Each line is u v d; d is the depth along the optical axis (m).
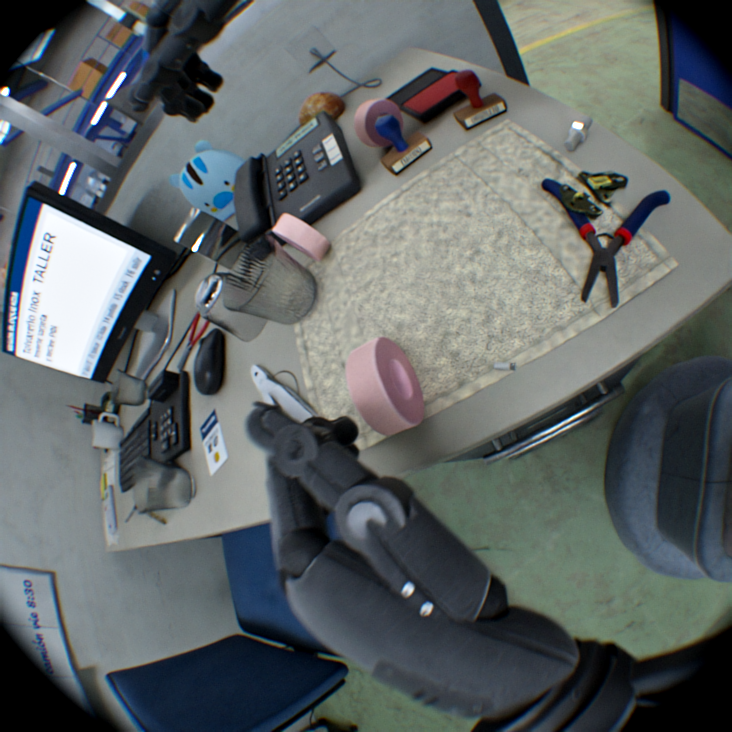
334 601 0.071
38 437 0.693
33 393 0.736
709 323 0.562
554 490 0.733
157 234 0.711
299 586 0.079
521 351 0.213
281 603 0.579
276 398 0.331
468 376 0.231
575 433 0.748
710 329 0.558
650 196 0.162
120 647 0.516
